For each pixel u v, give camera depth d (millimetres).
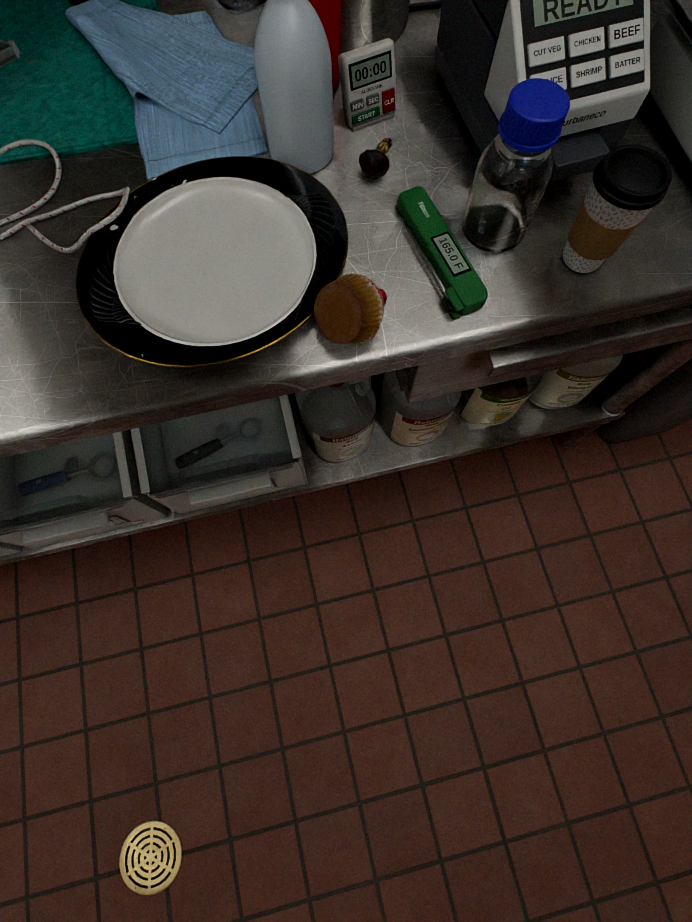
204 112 581
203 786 1145
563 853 1103
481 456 1391
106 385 480
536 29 446
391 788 1142
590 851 1104
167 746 1170
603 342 564
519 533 1324
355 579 1288
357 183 556
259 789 1143
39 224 540
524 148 415
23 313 505
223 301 499
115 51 581
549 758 1160
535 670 1219
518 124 402
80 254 528
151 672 1220
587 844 1108
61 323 501
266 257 516
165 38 618
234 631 1249
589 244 474
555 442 1403
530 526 1329
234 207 536
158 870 1094
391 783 1146
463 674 1217
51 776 1152
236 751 1167
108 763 1160
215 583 1286
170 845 1108
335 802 1134
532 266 521
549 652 1232
